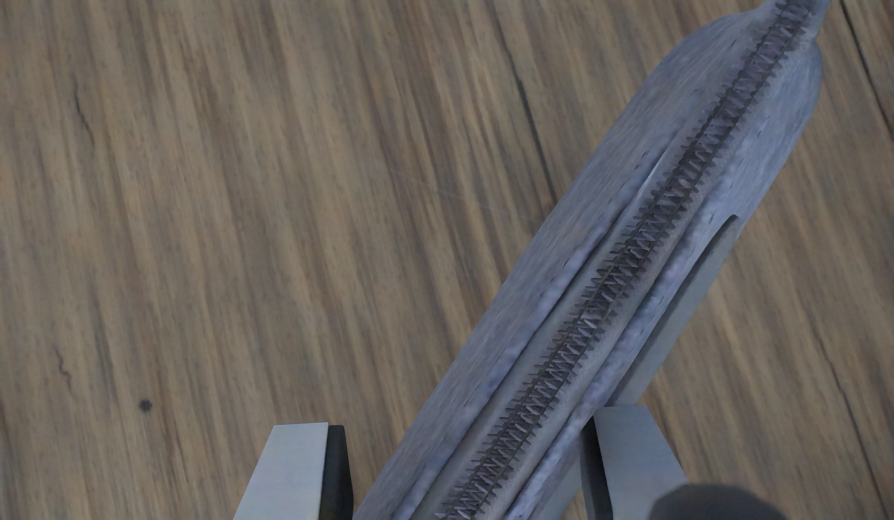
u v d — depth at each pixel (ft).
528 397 0.848
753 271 1.425
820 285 1.420
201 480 1.364
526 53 1.496
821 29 1.503
